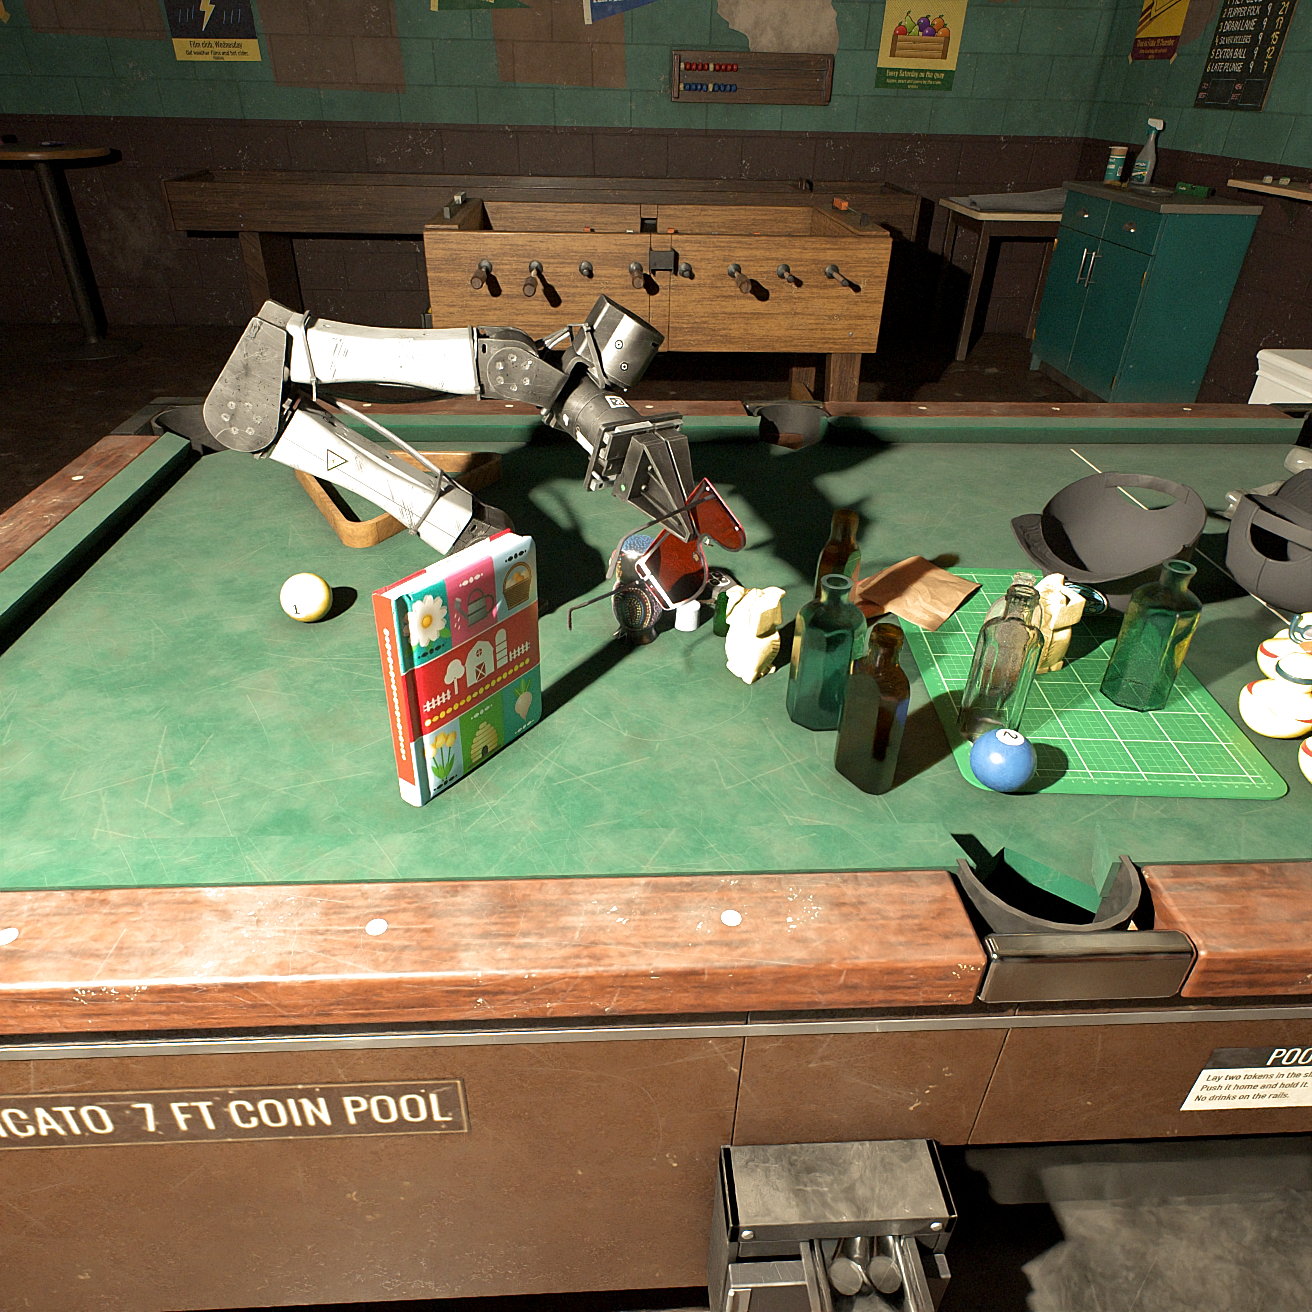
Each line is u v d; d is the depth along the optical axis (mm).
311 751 872
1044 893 919
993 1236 907
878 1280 721
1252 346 3790
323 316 5375
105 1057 670
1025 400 4460
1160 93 4392
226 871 688
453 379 869
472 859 704
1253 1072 755
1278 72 3633
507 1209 812
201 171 4807
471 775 848
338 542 1253
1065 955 637
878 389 4564
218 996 611
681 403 1675
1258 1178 956
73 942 628
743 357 5022
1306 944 649
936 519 1361
